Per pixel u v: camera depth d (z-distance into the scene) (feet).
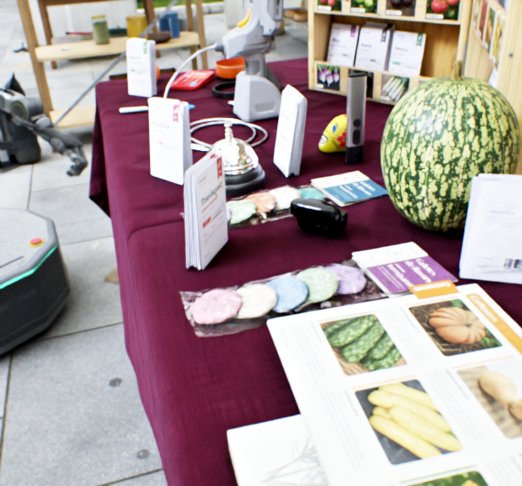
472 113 1.983
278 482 1.273
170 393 1.632
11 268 5.360
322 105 3.922
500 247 1.923
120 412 4.880
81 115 10.866
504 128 2.012
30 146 9.861
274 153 3.185
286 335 1.683
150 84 4.274
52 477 4.340
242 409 1.550
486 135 1.984
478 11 2.988
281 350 1.627
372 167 2.946
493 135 1.991
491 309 1.742
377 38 3.879
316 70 4.176
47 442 4.636
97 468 4.391
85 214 8.228
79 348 5.642
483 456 1.282
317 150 3.193
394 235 2.328
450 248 2.219
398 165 2.141
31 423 4.822
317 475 1.284
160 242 2.372
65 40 17.091
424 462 1.276
